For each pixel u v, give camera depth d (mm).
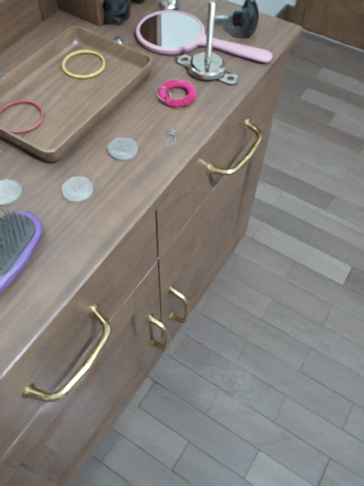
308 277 1354
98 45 741
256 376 1194
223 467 1077
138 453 1091
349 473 1073
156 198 593
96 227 565
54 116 666
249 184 1071
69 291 518
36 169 615
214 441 1108
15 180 604
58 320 513
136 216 575
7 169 614
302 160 1605
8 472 632
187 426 1125
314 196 1519
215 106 686
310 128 1691
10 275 511
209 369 1202
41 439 698
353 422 1135
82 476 1063
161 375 1192
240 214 1154
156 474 1067
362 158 1614
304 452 1097
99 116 647
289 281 1347
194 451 1095
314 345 1241
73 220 571
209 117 673
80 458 941
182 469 1074
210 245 1030
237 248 1406
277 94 905
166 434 1115
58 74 717
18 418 575
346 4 1843
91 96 690
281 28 795
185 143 644
